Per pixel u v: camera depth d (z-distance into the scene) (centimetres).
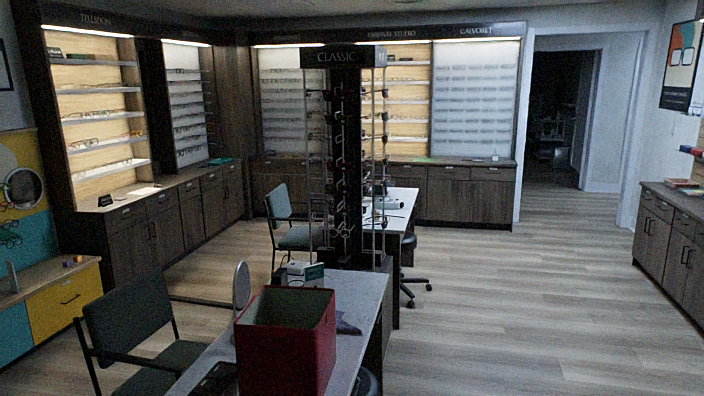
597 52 662.4
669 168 450.1
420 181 533.6
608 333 323.6
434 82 541.9
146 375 212.2
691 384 271.9
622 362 291.9
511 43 513.5
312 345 138.6
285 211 398.4
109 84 387.0
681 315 346.6
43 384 280.9
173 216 435.6
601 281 402.6
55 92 332.9
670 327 330.8
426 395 263.6
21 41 325.1
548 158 905.0
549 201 650.1
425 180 532.0
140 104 424.0
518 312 352.5
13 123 324.8
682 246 340.0
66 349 315.9
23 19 320.3
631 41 638.8
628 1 482.1
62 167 345.3
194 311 362.0
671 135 448.1
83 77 379.3
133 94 422.9
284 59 574.2
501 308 358.7
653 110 492.4
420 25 509.8
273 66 579.5
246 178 572.8
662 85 470.2
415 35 513.5
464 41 523.5
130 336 211.8
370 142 577.2
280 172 569.4
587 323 336.5
